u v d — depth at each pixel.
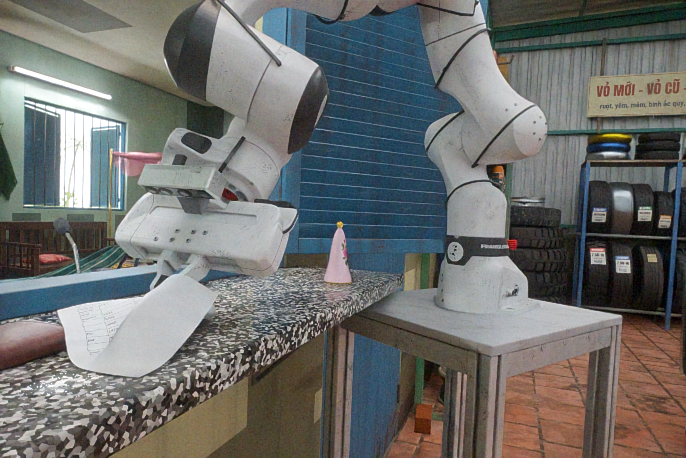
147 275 0.649
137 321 0.379
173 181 0.457
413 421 2.409
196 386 0.349
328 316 0.597
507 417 2.507
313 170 1.011
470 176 0.884
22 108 4.867
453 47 0.790
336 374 0.912
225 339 0.435
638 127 5.606
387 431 2.069
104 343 0.391
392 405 2.133
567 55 5.849
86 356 0.366
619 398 2.854
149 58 5.319
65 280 0.554
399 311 0.827
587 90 5.784
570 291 5.855
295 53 0.502
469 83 0.802
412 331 0.745
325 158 1.024
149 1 3.843
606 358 0.861
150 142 6.586
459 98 0.818
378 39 1.077
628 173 5.658
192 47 0.467
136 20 4.247
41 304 0.504
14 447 0.228
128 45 4.918
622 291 4.880
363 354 1.652
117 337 0.363
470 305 0.839
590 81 5.676
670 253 4.851
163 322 0.394
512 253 5.023
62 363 0.351
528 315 0.840
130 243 0.505
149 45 4.891
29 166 5.103
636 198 4.882
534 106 0.788
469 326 0.733
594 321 0.811
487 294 0.837
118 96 6.017
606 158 5.025
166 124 6.864
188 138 0.509
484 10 1.228
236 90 0.486
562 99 5.882
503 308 0.845
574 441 2.263
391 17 1.092
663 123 5.511
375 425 1.866
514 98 0.793
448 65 0.804
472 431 0.651
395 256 2.023
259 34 0.494
